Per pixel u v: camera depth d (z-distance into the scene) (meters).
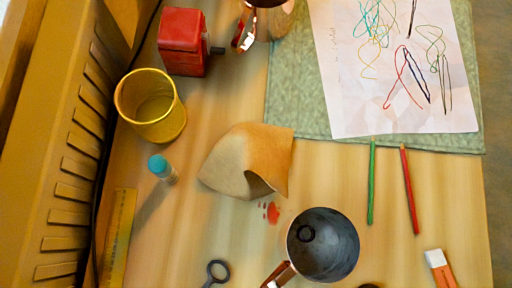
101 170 0.547
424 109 0.572
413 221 0.522
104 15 0.542
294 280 0.501
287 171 0.512
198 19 0.502
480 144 0.558
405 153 0.556
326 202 0.532
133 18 0.995
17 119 0.439
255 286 0.498
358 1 0.627
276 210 0.528
